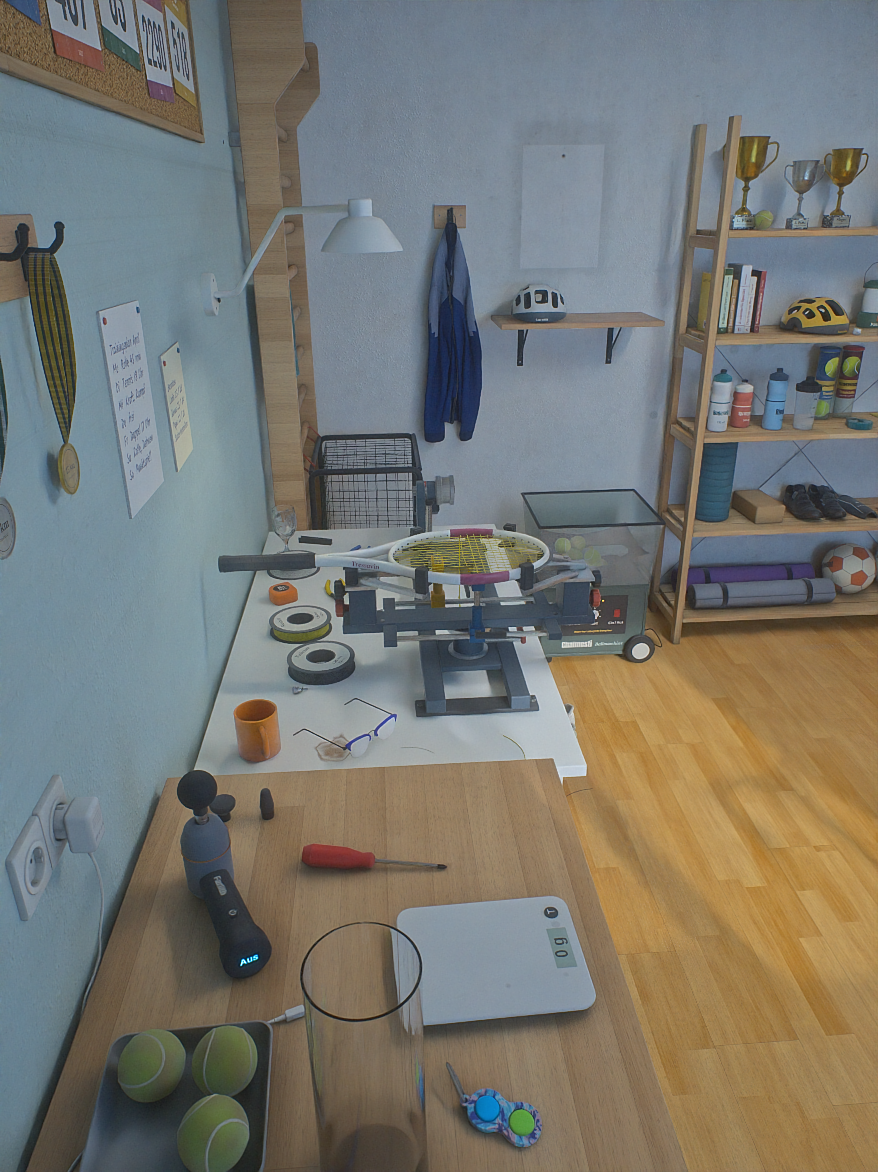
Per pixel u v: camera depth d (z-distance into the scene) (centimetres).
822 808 260.5
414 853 120.8
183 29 175.4
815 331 314.2
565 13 294.7
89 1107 87.3
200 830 109.4
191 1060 91.3
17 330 91.0
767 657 346.8
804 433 326.4
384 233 157.5
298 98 292.0
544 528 315.7
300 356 312.1
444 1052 92.4
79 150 112.6
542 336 338.9
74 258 109.2
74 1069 91.2
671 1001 198.4
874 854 241.9
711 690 324.0
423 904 112.0
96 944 107.3
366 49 295.1
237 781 136.5
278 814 129.0
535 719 169.9
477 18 293.6
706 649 353.6
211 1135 77.9
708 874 235.6
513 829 125.2
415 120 305.0
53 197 102.8
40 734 92.8
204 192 195.5
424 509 229.1
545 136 309.9
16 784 86.5
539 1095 87.8
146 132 146.8
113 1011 97.7
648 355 344.8
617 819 257.1
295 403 262.1
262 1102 86.7
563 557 184.0
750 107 310.5
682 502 372.0
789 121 313.2
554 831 124.7
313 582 233.1
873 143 318.2
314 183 311.1
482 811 129.0
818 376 340.5
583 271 329.9
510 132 308.6
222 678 194.1
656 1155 82.2
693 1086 179.3
